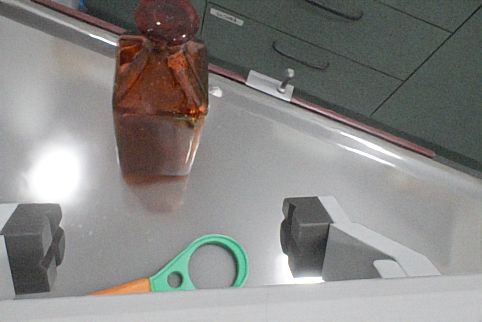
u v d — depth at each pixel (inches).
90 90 17.16
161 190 16.13
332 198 4.78
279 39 53.19
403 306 2.75
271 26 51.68
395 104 57.42
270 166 17.63
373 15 45.98
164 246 15.30
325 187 17.82
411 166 19.03
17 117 16.00
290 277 15.90
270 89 19.95
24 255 3.92
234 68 64.53
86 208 15.22
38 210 4.20
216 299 2.73
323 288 2.90
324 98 60.71
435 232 18.16
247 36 54.37
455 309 2.76
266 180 17.32
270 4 48.78
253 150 17.76
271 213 16.77
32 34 17.61
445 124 58.00
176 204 16.04
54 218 4.29
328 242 4.36
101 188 15.63
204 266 15.34
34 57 17.20
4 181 14.95
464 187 19.25
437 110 56.04
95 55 17.89
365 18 46.63
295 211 4.49
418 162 19.00
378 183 18.52
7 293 3.96
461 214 18.85
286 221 4.76
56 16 17.78
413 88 53.81
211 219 16.11
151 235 15.36
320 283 2.97
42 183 15.22
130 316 2.54
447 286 2.98
